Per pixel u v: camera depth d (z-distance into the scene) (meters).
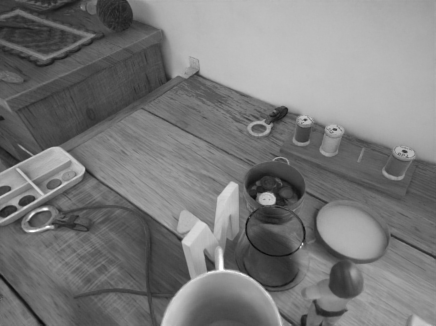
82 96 0.659
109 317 0.367
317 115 0.616
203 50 0.709
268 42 0.589
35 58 0.630
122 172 0.526
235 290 0.292
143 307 0.372
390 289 0.377
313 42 0.535
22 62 0.628
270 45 0.590
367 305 0.365
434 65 0.450
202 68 0.746
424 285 0.380
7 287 0.401
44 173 0.509
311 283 0.383
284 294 0.375
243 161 0.542
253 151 0.551
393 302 0.367
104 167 0.536
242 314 0.329
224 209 0.354
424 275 0.388
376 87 0.514
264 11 0.559
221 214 0.360
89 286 0.393
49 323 0.367
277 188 0.472
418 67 0.463
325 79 0.560
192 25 0.687
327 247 0.407
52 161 0.545
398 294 0.373
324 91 0.575
